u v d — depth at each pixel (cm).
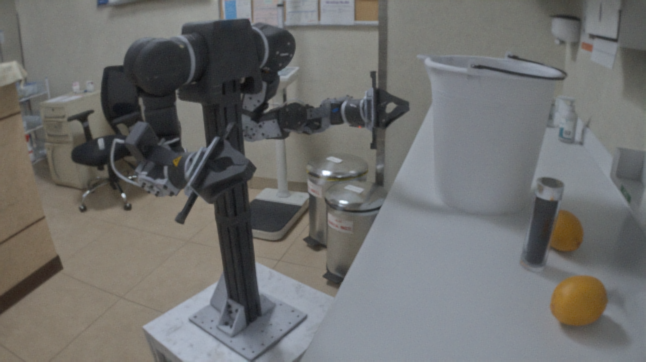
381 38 190.8
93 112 295.5
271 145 294.7
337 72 258.8
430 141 131.8
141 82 69.3
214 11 269.9
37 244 191.9
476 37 175.8
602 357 45.3
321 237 233.8
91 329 167.9
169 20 283.9
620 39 73.7
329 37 251.8
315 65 261.8
